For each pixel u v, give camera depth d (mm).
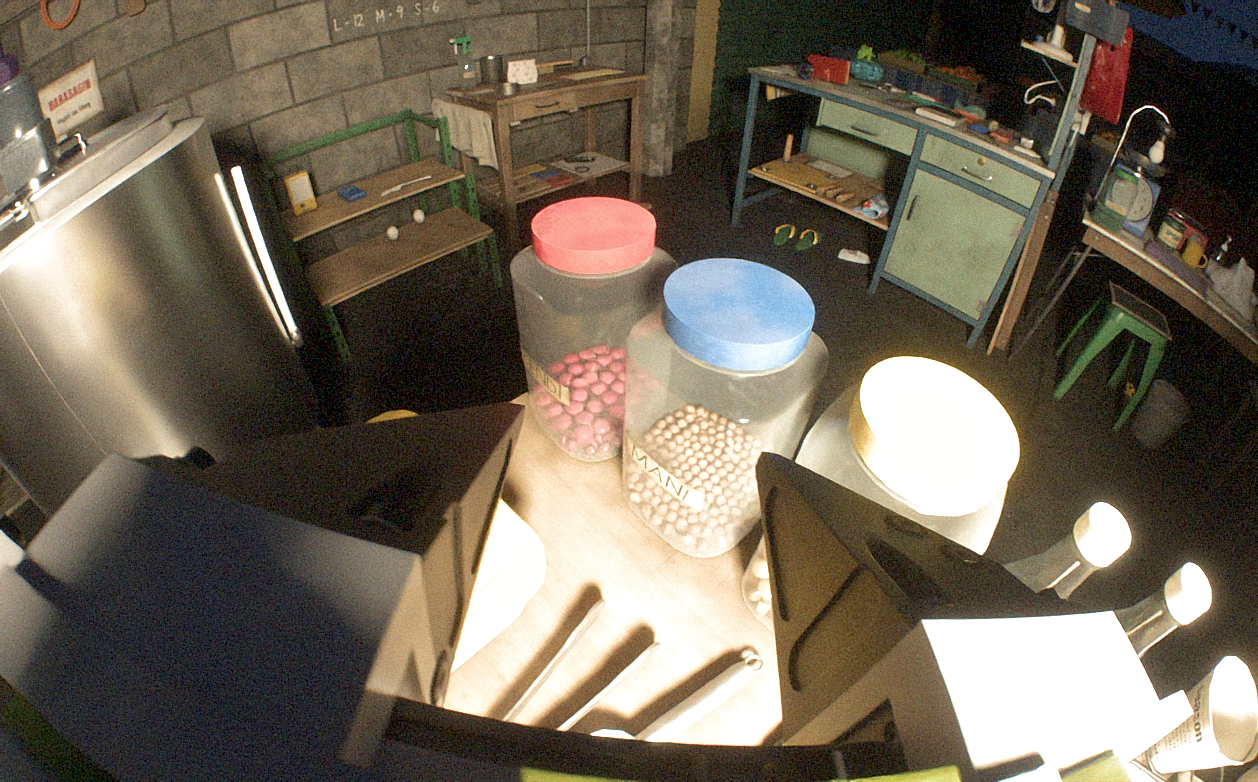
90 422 402
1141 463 1387
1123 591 1033
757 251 2296
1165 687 779
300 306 1914
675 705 323
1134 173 1192
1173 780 194
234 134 1431
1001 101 2876
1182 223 1208
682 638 361
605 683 334
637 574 400
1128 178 1099
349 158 1842
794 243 2380
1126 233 1261
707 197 2736
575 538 422
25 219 268
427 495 63
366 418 1477
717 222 2501
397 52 1718
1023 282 1595
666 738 291
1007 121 2907
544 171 2353
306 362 1658
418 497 62
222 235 570
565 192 2730
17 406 312
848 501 89
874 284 2048
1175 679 784
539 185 2219
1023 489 1329
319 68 1532
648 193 2743
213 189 544
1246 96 2133
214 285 553
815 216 2639
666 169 2936
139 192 392
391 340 1755
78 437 393
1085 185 2676
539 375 438
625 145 2932
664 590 390
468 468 69
